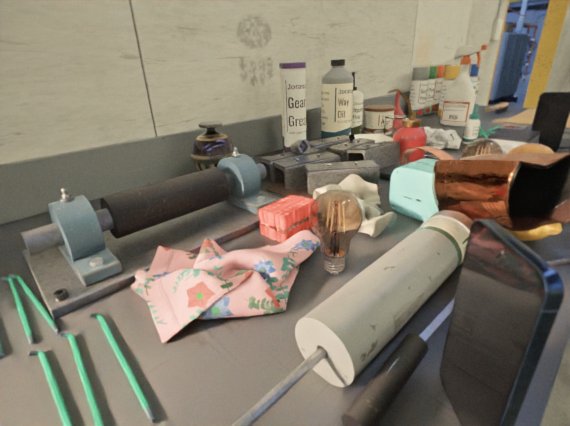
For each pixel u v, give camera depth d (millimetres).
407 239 367
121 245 469
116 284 390
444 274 341
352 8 1112
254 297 337
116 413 253
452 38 1691
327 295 371
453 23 1653
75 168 633
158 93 745
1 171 558
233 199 581
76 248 397
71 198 407
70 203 404
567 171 336
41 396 269
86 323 345
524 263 165
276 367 286
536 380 265
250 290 342
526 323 164
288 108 754
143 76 714
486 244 198
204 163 716
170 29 726
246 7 839
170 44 734
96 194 672
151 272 402
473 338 215
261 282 351
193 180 508
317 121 1080
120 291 392
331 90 920
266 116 980
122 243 475
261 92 944
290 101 746
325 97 940
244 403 257
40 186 602
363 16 1163
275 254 387
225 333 324
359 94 1033
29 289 396
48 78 602
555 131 837
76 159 630
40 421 250
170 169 769
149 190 468
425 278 316
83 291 375
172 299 352
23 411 258
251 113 939
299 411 249
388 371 253
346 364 245
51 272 413
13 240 523
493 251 191
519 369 171
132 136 731
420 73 1357
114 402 262
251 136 908
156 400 262
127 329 334
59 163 613
